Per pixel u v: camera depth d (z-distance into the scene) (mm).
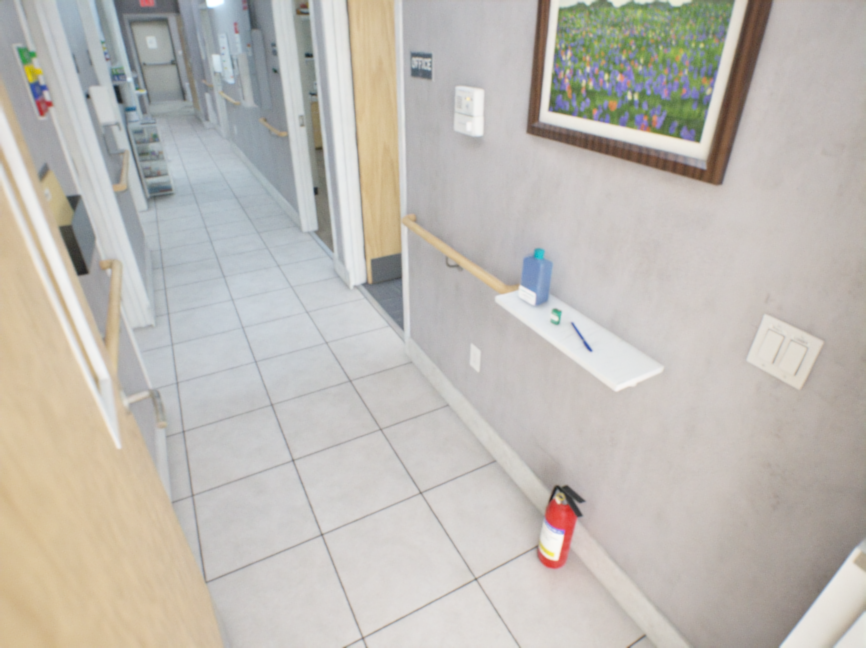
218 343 3009
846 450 901
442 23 1757
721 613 1263
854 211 802
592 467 1612
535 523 1911
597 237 1347
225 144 8286
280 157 4805
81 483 481
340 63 2922
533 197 1548
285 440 2300
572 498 1591
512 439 2046
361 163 3225
